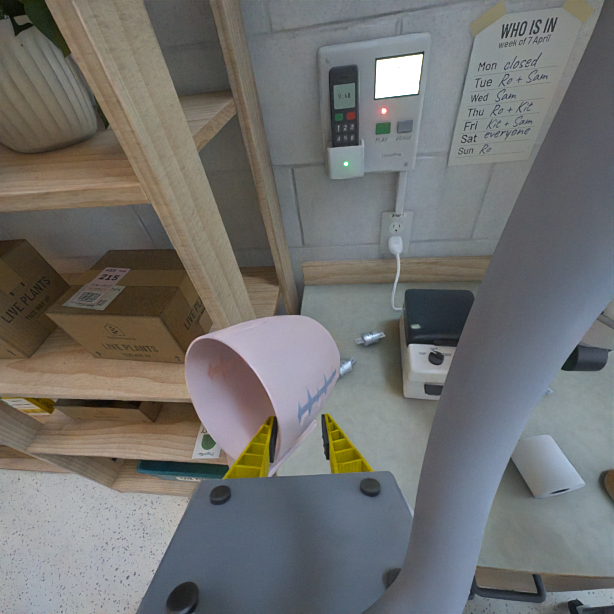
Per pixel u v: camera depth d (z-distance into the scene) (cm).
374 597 5.9
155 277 58.5
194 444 90.3
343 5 44.8
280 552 6.9
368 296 78.0
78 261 87.5
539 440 43.8
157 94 25.3
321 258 79.2
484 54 47.1
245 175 64.7
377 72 47.5
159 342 56.9
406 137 53.9
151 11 47.2
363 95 50.0
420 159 59.3
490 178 60.7
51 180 28.8
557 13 43.3
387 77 47.9
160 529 123.6
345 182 64.0
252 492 8.8
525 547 40.8
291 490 8.8
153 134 24.7
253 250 79.2
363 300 77.2
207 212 33.8
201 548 7.0
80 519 129.7
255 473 13.5
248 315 46.8
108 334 57.3
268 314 69.1
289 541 7.1
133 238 79.7
